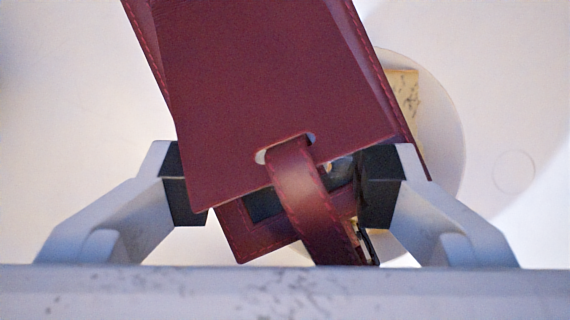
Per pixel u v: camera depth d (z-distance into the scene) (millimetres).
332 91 96
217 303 60
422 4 397
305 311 59
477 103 411
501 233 82
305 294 61
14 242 382
